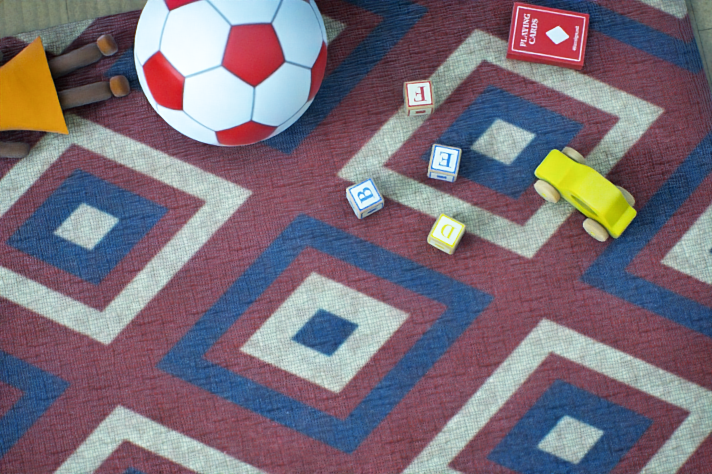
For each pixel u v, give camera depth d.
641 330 1.737
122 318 1.745
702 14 1.820
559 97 1.792
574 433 1.715
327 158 1.779
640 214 1.763
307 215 1.766
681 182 1.770
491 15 1.812
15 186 1.776
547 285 1.748
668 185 1.770
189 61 1.593
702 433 1.713
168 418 1.722
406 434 1.717
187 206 1.770
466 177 1.774
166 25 1.605
